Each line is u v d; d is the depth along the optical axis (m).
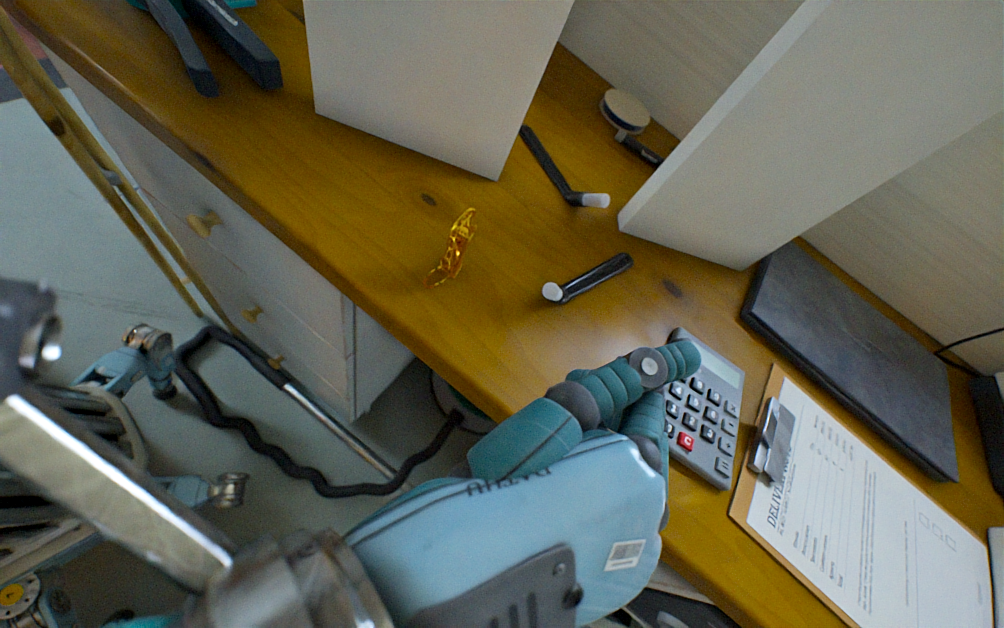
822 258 0.646
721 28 0.549
